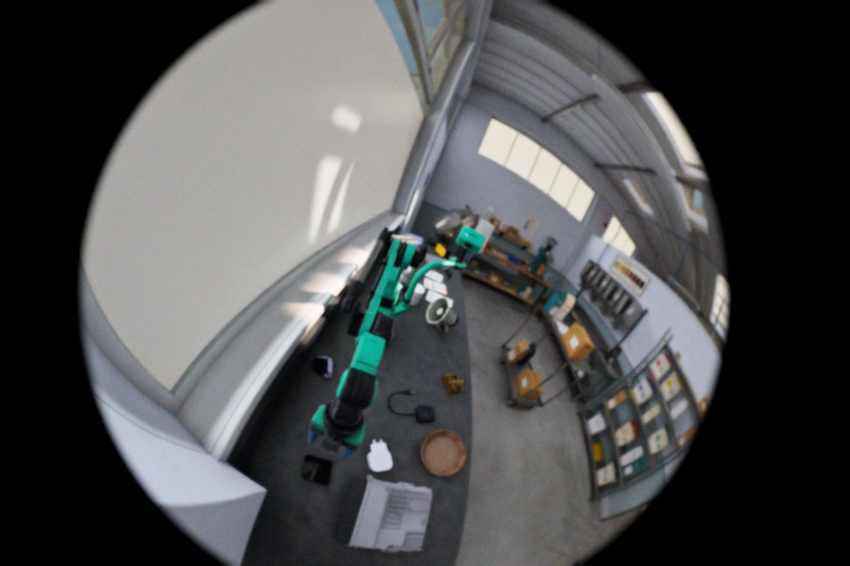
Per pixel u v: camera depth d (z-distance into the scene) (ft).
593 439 3.543
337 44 0.453
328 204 1.976
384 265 1.164
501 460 3.463
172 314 0.494
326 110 1.008
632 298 4.168
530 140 7.318
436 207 10.985
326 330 2.109
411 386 1.896
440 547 0.494
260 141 0.682
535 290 12.519
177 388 0.469
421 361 2.212
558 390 6.201
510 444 3.919
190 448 0.259
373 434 1.364
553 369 7.339
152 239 0.277
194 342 0.692
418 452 1.319
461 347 2.614
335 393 1.565
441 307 2.775
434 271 4.279
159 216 0.280
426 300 3.262
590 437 3.655
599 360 5.091
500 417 4.702
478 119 7.244
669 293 2.231
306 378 1.567
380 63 0.994
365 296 2.831
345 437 0.636
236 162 0.614
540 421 4.724
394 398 1.725
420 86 3.140
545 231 10.005
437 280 3.968
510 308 10.874
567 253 10.268
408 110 2.563
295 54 0.331
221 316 0.949
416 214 10.700
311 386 1.525
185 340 0.608
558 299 4.742
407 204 5.388
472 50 1.989
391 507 0.809
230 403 0.723
